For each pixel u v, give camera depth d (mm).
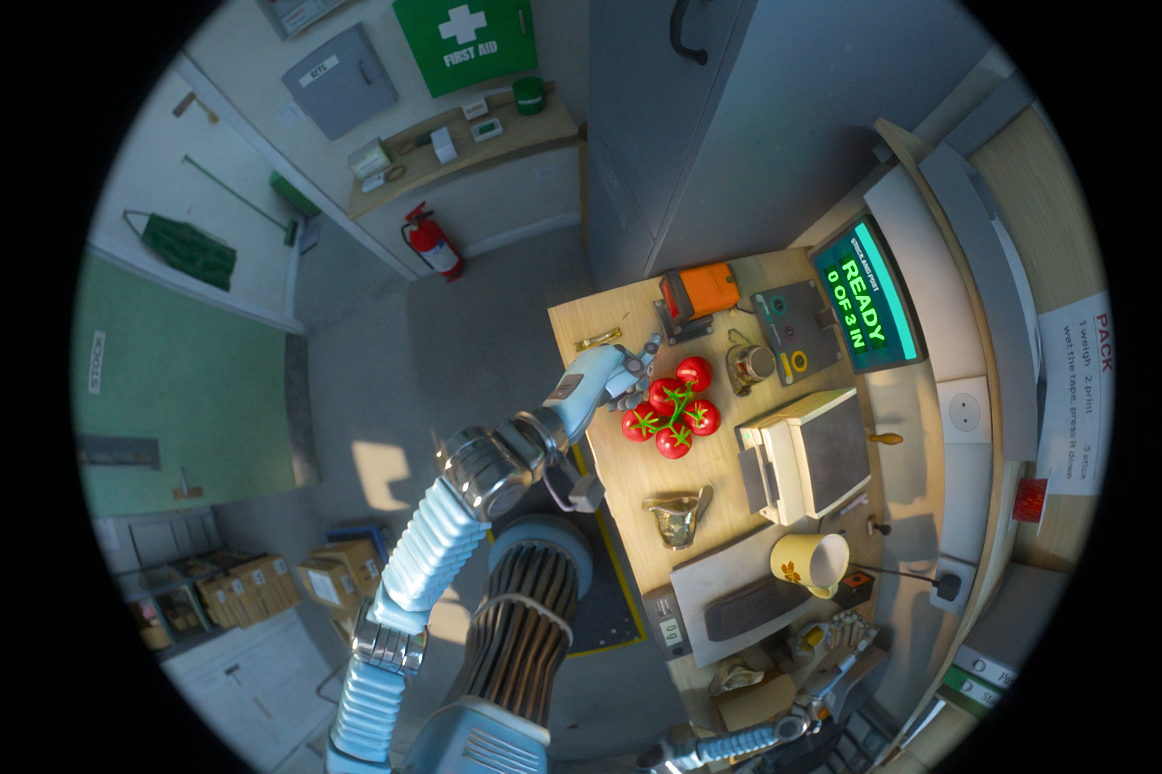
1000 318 88
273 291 1256
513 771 166
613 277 985
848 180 358
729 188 368
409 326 1458
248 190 859
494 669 426
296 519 1264
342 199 748
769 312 530
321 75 261
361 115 458
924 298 203
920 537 352
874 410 529
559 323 539
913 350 276
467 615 1238
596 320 541
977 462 136
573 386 314
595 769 853
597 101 482
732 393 526
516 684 409
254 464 818
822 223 533
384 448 1365
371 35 261
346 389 1404
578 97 751
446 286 1491
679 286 373
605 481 502
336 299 1481
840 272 389
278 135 344
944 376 192
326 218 1581
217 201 592
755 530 475
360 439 1367
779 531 445
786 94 183
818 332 528
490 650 474
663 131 328
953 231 122
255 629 600
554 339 1456
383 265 1512
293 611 1094
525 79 589
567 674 1184
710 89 202
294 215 1438
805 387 529
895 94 125
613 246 842
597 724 1095
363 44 256
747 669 371
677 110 273
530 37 413
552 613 688
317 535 1260
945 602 124
